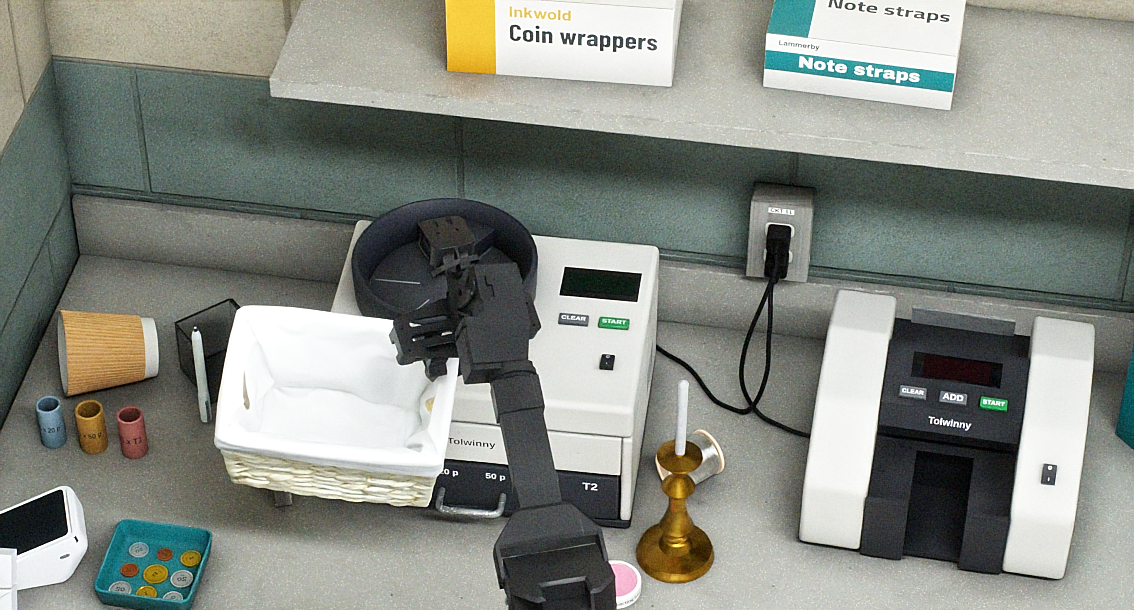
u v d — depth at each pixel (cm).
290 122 317.6
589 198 317.5
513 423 248.6
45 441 310.2
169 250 333.1
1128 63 281.3
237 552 298.4
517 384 249.7
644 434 312.2
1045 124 273.5
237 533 300.6
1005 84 278.6
